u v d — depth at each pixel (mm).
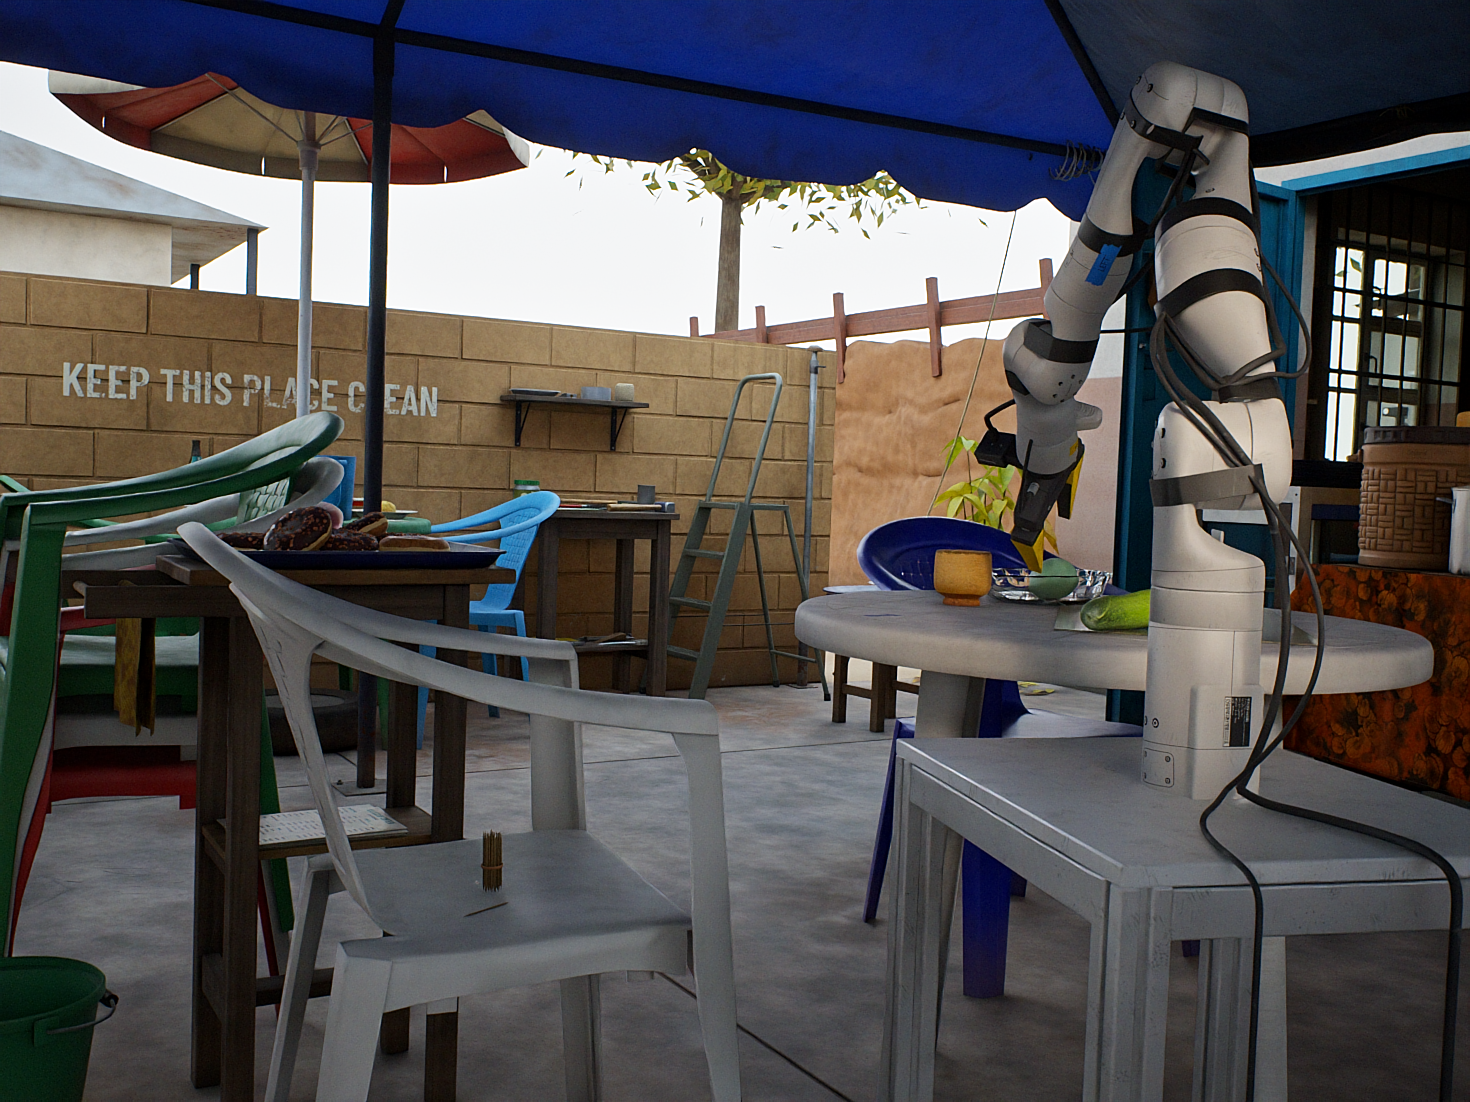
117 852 3113
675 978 2456
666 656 5286
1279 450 1150
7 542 2318
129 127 4532
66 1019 1699
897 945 1373
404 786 2082
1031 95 4622
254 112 4464
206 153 4799
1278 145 4710
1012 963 2597
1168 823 1072
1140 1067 962
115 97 4271
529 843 1701
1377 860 989
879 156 4636
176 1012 2224
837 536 10534
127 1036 2125
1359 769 3450
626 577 5510
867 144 4598
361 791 3758
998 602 2028
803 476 6048
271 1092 1620
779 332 11243
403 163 4990
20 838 1904
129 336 4650
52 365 4537
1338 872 982
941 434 9416
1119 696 4815
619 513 5124
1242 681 1165
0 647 2174
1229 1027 1446
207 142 4785
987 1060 2152
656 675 5268
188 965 2432
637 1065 2087
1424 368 6977
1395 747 3341
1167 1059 2181
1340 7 3681
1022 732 2620
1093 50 4455
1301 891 979
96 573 1886
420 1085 1993
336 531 1866
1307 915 981
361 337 5042
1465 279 6718
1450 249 6743
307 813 1984
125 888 2854
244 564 1261
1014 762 1290
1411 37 3752
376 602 1842
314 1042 2128
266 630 1326
